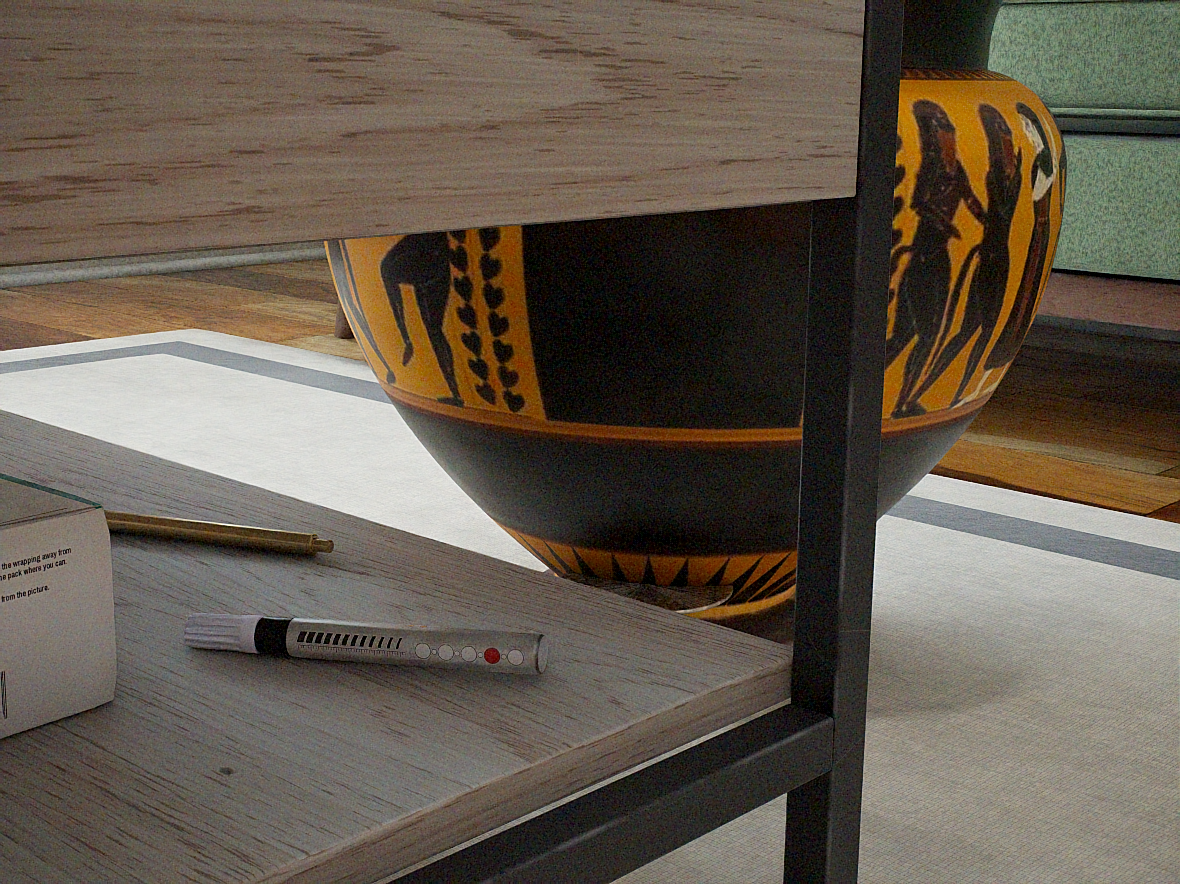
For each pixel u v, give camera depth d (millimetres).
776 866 752
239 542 748
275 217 391
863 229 570
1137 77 1358
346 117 402
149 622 650
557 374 824
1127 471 1532
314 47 391
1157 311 1402
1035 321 2447
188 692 577
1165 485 1481
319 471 1482
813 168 546
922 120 802
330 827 475
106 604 557
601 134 469
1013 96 866
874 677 991
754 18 511
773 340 801
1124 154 1381
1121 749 888
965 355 861
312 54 391
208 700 570
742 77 511
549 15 446
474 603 678
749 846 771
